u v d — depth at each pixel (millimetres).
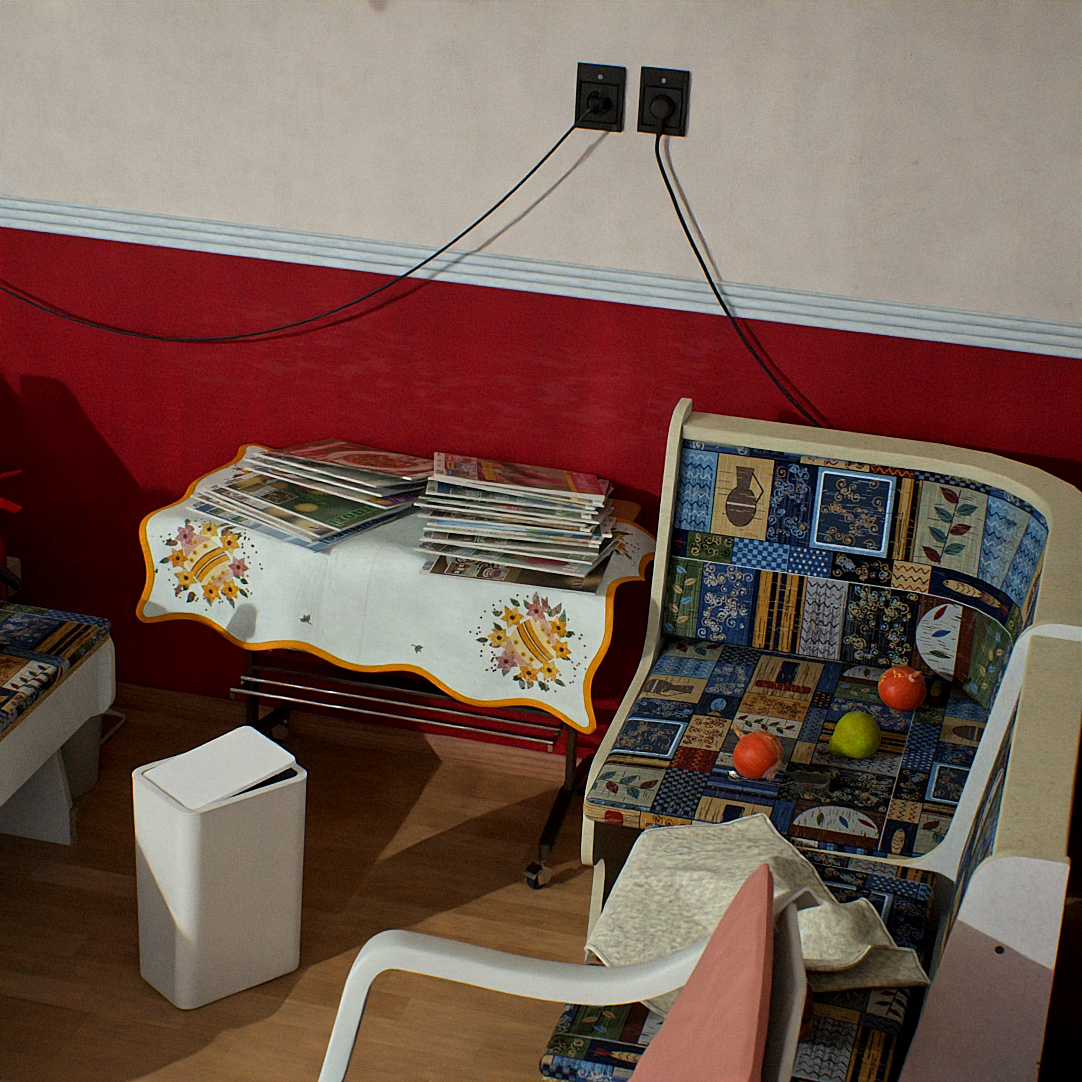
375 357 4191
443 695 4124
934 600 3749
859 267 3910
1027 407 3921
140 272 4250
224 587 3942
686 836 3298
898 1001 2952
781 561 3803
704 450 3801
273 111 4076
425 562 3821
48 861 4031
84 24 4108
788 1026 2277
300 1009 3660
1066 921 4009
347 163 4075
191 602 3976
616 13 3863
